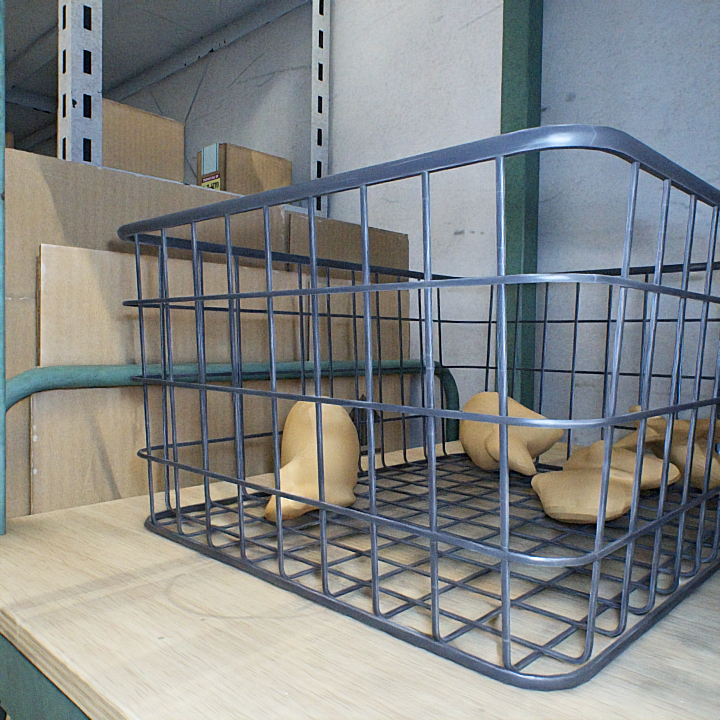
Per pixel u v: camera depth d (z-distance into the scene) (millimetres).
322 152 1009
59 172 489
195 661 217
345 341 675
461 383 863
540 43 751
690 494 447
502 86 755
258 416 592
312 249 251
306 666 215
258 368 562
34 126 1787
